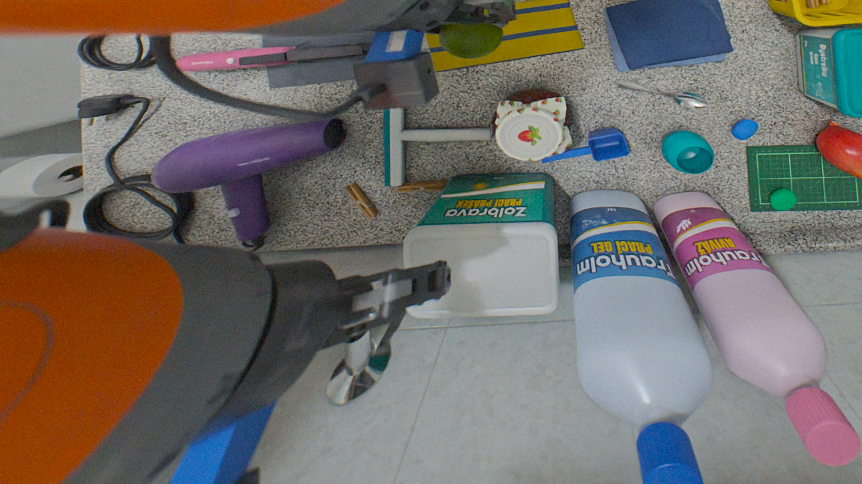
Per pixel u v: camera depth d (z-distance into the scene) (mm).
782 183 458
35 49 742
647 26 455
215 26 93
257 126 468
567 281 407
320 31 134
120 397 104
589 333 262
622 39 448
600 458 247
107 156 460
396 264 452
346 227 460
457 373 311
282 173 464
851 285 379
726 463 240
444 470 245
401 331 355
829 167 459
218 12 84
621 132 466
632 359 241
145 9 70
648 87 469
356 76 188
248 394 146
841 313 347
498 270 334
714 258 339
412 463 250
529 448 255
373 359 321
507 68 471
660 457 194
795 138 464
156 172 375
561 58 471
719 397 280
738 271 319
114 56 474
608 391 234
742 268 322
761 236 450
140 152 467
